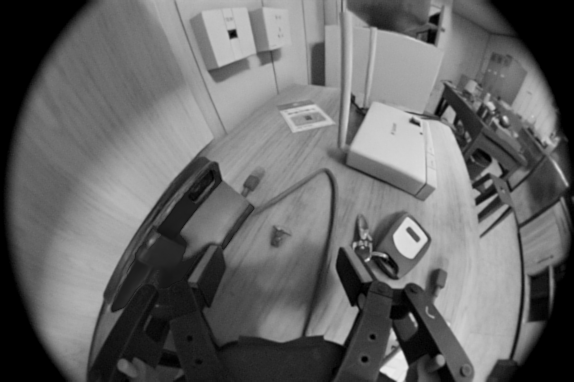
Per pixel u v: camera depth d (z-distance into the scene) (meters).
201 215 0.126
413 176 0.131
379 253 0.108
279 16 0.159
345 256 0.091
